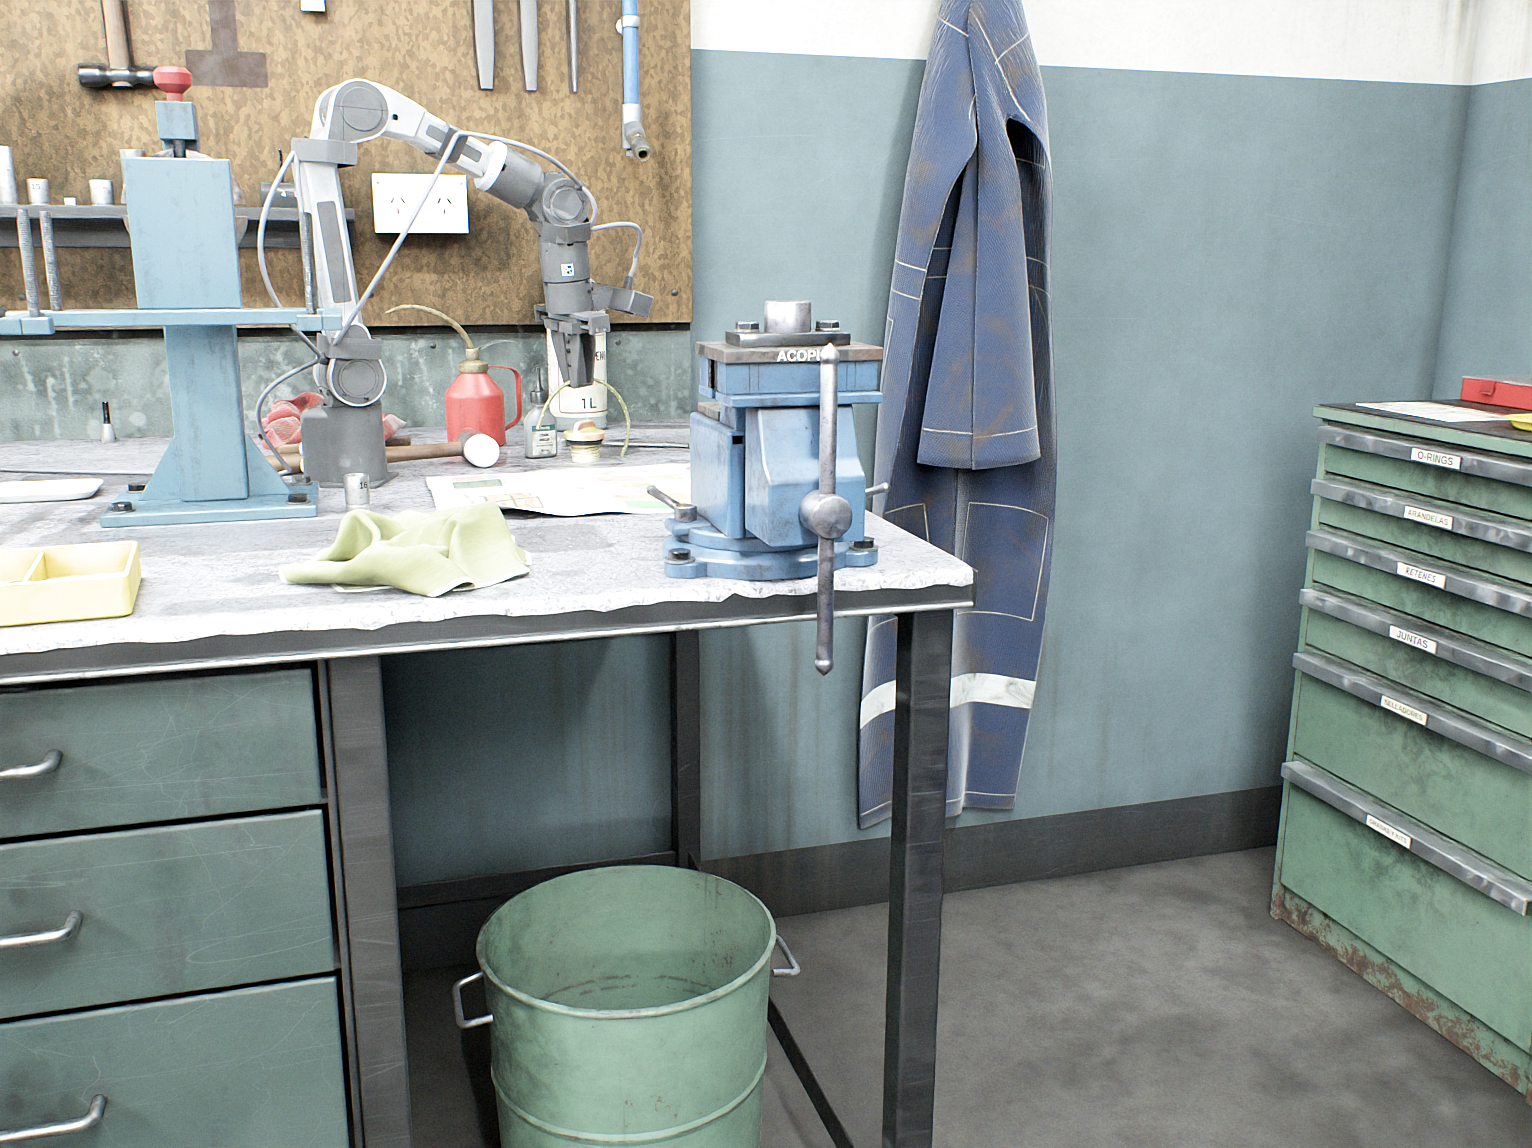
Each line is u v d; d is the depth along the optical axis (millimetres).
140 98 1777
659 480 1570
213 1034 1100
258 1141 1133
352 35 1834
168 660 993
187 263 1269
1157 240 2304
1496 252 2386
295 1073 1128
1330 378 2473
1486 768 1918
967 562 2324
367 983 1132
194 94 1794
